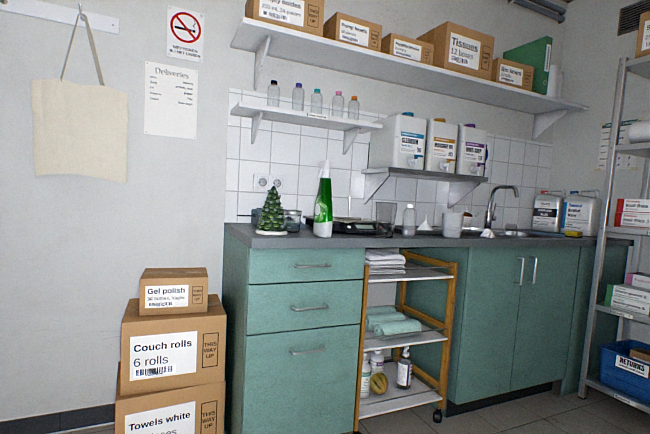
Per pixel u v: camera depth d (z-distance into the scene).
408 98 2.057
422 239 1.480
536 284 1.853
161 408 1.322
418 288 1.970
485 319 1.724
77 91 1.371
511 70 2.027
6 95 1.331
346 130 1.867
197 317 1.353
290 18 1.484
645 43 1.825
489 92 2.058
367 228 1.520
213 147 1.648
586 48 2.405
